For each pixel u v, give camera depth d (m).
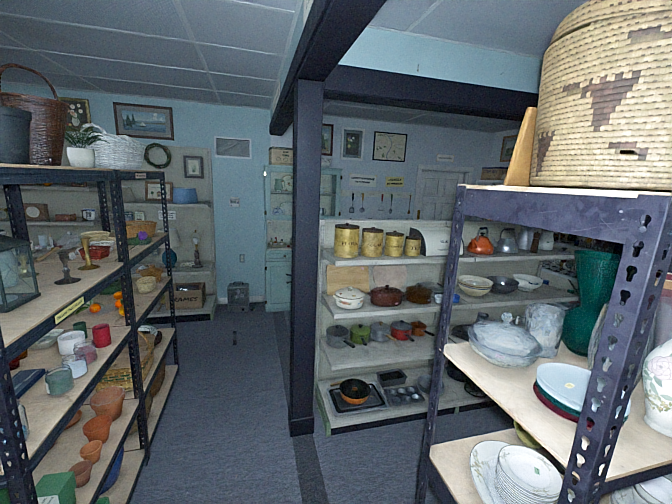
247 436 2.180
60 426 1.088
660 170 0.503
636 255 2.683
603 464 0.559
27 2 1.617
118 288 2.204
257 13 1.631
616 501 0.791
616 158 0.537
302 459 2.021
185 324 3.749
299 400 2.148
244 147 3.987
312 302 2.004
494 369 0.835
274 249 3.999
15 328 0.933
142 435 1.910
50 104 1.230
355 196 4.519
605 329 0.491
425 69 1.849
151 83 3.008
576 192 0.534
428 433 1.024
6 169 0.861
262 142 4.042
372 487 1.857
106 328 1.519
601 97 0.540
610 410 0.487
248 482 1.853
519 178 0.862
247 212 4.194
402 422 2.352
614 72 0.521
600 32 0.535
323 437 2.200
